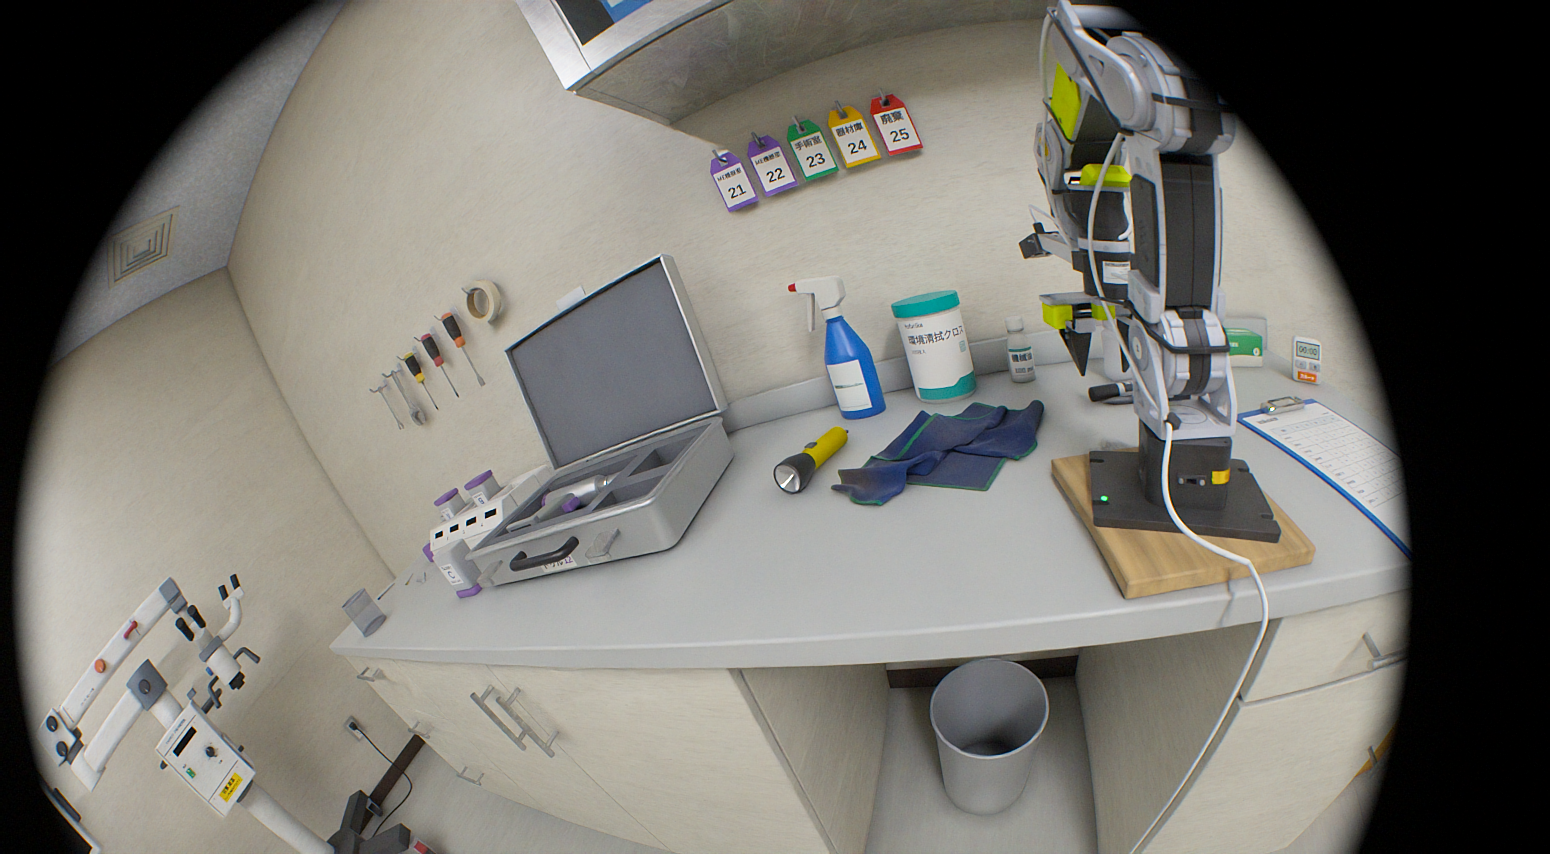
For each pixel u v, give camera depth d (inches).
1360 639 5.22
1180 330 7.21
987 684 36.10
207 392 44.72
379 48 17.49
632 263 31.24
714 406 30.85
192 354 40.40
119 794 25.19
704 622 17.62
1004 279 23.01
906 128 18.27
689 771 26.13
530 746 34.47
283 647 59.03
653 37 11.75
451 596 34.67
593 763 31.22
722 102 20.92
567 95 22.16
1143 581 9.24
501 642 23.63
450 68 20.30
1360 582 4.37
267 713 54.37
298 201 31.82
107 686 27.53
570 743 30.28
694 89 18.34
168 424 38.53
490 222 31.27
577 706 25.75
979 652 12.45
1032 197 18.48
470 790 65.07
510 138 25.36
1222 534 8.33
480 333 39.57
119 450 30.11
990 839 32.46
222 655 38.79
